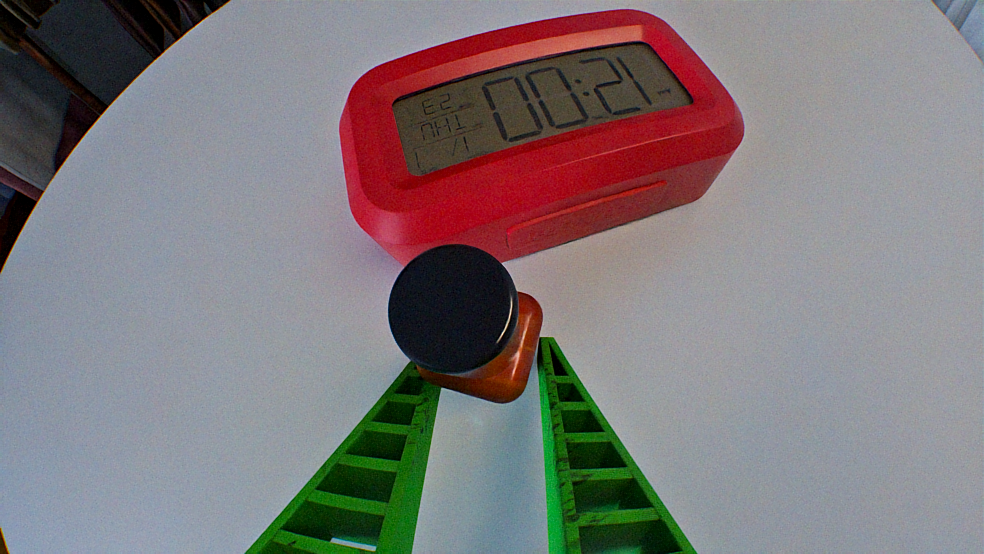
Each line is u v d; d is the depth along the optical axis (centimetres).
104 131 19.4
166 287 13.6
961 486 5.8
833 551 7.6
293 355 12.1
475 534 9.9
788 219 11.4
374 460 6.1
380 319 12.1
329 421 11.3
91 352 13.4
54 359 13.8
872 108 12.5
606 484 5.8
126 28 30.6
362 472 6.1
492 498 10.2
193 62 19.0
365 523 5.3
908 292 9.7
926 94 12.5
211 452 11.4
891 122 12.1
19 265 17.9
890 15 15.5
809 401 9.6
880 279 10.2
